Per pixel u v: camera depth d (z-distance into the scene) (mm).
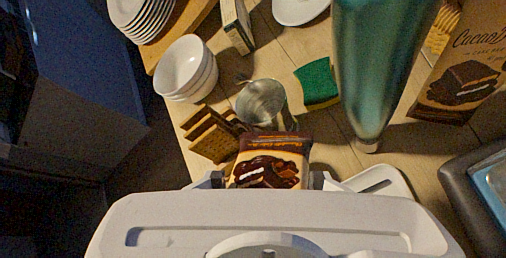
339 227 108
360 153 340
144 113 1766
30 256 3209
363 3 120
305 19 342
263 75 415
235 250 89
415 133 291
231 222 116
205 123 346
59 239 2807
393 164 314
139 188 1797
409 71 169
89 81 1259
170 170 1611
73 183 1882
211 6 414
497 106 247
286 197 128
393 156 312
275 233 87
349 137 346
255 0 410
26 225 2972
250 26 407
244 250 88
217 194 135
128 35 476
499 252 229
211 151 385
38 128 1231
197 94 441
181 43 417
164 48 477
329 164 369
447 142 271
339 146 357
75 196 2478
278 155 198
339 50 157
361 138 295
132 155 1846
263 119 389
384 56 145
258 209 122
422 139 287
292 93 389
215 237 113
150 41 505
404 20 125
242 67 438
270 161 196
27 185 2269
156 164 1686
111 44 1626
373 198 123
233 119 411
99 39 1513
